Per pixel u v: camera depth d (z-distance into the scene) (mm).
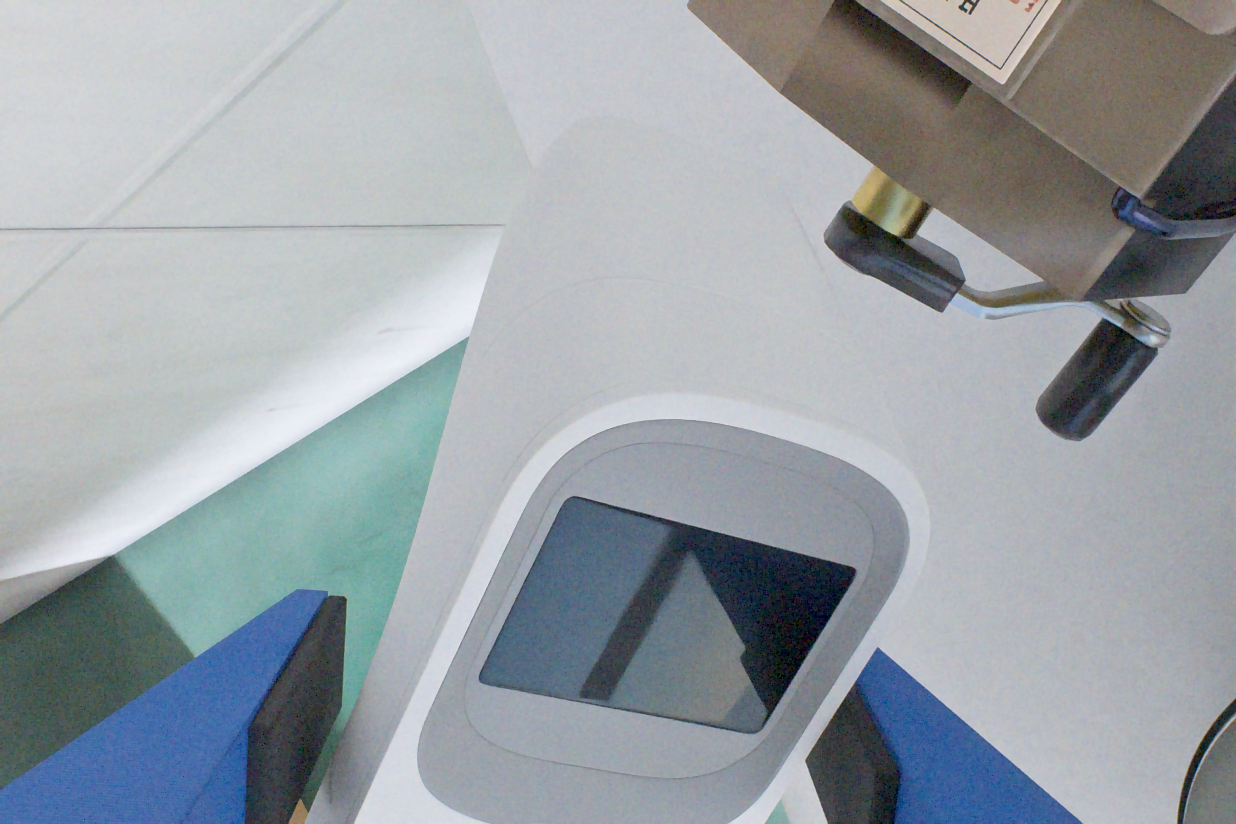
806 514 104
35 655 1848
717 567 104
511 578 100
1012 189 231
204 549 1580
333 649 127
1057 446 342
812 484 103
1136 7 207
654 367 96
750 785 117
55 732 1842
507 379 102
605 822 115
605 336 98
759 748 116
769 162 381
